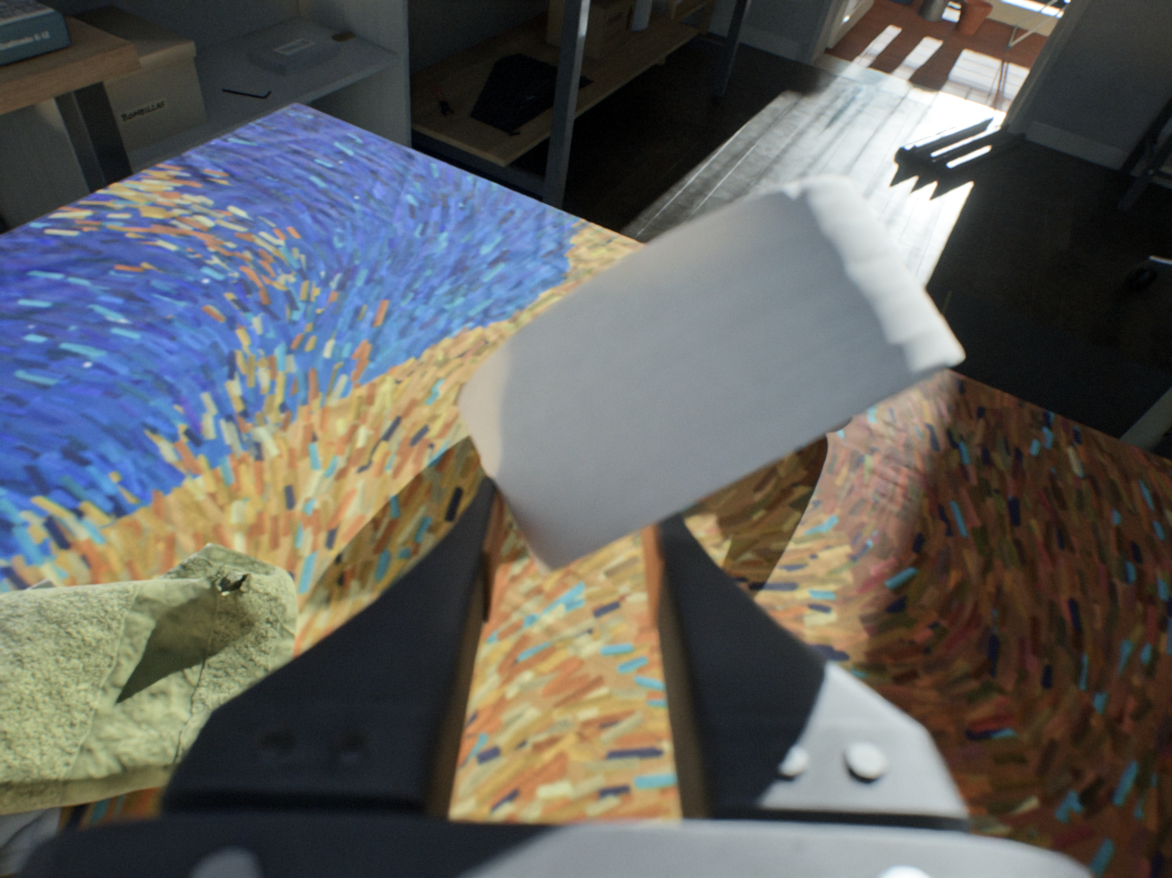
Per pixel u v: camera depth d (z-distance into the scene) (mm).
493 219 775
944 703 473
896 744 92
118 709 379
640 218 2176
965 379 705
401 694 96
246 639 424
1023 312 2126
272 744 87
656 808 406
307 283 663
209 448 526
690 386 115
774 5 3158
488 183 822
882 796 86
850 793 86
